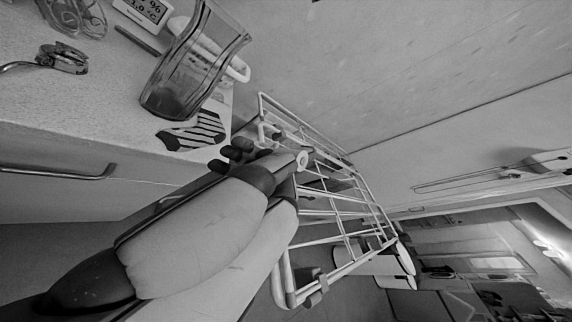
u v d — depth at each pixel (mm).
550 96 800
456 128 974
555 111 771
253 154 104
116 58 272
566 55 696
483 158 850
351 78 655
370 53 568
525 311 2675
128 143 213
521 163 762
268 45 500
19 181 284
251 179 51
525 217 3221
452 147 947
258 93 599
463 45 588
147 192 421
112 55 269
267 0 404
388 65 622
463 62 657
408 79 700
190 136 291
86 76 222
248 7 412
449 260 4409
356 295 1705
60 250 597
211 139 317
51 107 178
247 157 112
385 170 1114
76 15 237
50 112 175
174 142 260
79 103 199
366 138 1141
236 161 115
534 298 2676
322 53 545
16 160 230
